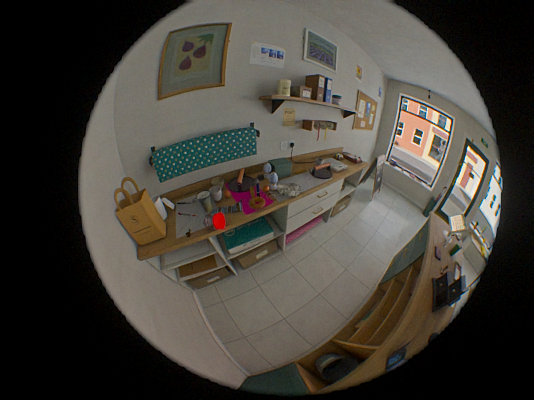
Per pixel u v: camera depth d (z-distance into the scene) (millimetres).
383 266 1214
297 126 1200
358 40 808
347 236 1668
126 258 203
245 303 889
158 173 515
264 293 1014
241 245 919
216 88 624
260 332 642
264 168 1028
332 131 1547
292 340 589
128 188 429
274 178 899
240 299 915
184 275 689
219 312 734
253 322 726
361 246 1516
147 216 388
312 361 322
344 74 1153
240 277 1125
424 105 1483
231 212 742
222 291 944
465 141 733
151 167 564
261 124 979
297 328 708
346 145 1916
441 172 1536
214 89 619
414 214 1999
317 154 1554
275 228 1179
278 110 997
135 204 321
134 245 335
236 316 746
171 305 349
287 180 1081
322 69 975
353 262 1327
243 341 517
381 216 1992
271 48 627
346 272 1224
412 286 447
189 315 443
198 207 739
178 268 721
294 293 1037
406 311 219
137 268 260
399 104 1996
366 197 2447
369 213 2059
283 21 467
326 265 1317
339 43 836
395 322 281
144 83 243
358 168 1408
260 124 974
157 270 464
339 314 807
